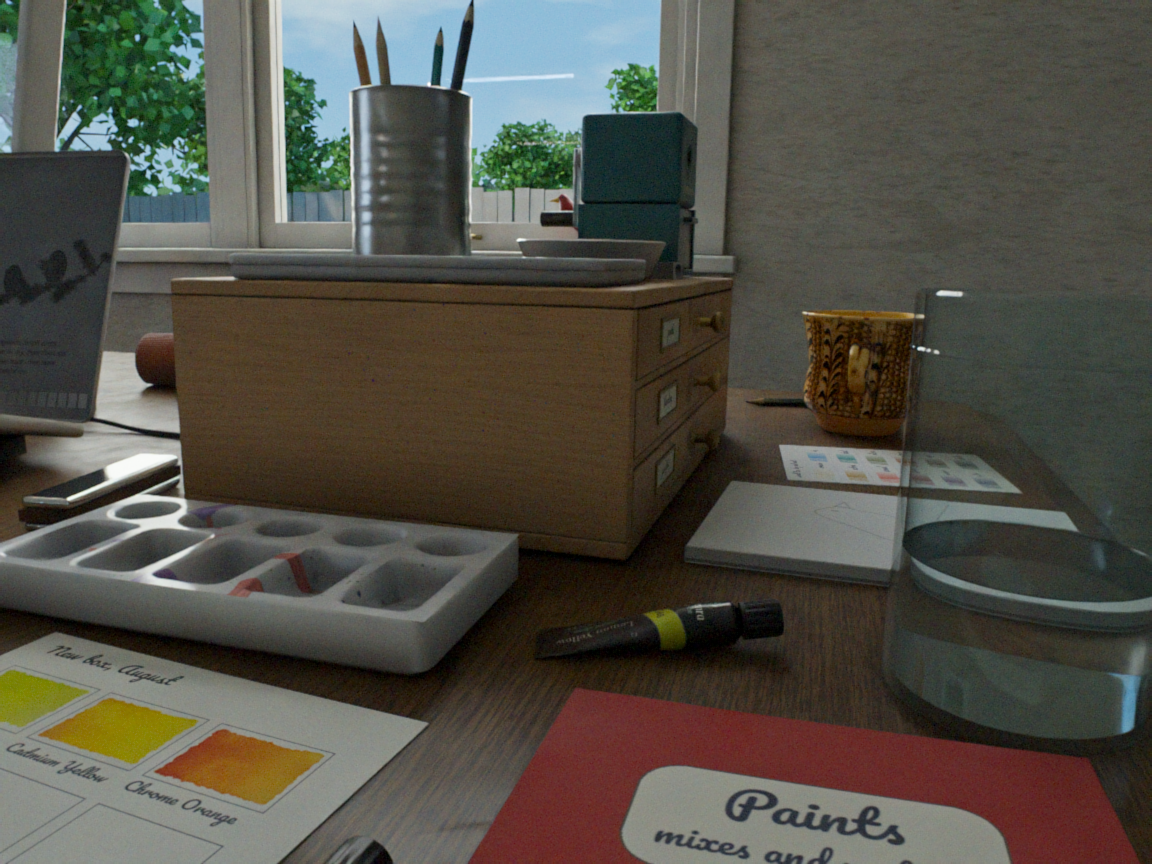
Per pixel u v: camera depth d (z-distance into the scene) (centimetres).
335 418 41.7
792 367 128.5
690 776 20.4
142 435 64.4
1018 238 116.7
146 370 86.3
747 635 30.2
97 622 30.8
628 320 36.8
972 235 118.3
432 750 24.1
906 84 117.3
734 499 47.3
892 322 65.6
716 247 127.3
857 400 67.2
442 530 36.7
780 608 30.2
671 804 19.3
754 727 22.6
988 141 115.6
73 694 26.3
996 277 118.4
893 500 47.7
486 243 142.0
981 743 24.8
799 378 128.5
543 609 34.0
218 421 43.7
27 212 60.5
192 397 43.9
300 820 20.8
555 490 39.1
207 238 157.0
